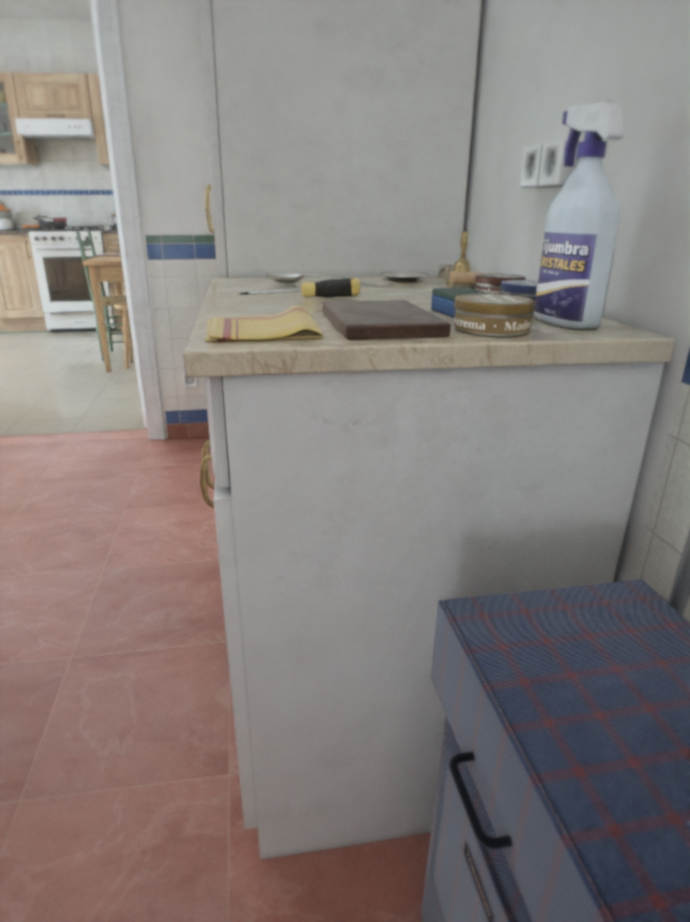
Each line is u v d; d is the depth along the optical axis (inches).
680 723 17.81
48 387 144.69
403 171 50.85
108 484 93.34
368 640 32.81
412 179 51.24
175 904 36.35
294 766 35.92
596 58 33.39
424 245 53.71
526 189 42.69
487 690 19.09
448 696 22.89
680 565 23.39
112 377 153.69
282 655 32.22
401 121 49.23
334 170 49.91
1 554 73.93
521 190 43.45
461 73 48.49
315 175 49.82
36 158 205.63
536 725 17.76
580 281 28.60
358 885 37.58
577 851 14.21
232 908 36.20
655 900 13.07
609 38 32.09
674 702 18.60
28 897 36.50
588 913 13.35
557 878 14.77
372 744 36.28
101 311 151.79
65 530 79.73
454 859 23.68
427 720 36.23
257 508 28.31
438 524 30.45
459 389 27.57
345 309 30.59
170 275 100.92
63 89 189.00
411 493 29.42
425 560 31.24
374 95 48.10
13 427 117.67
